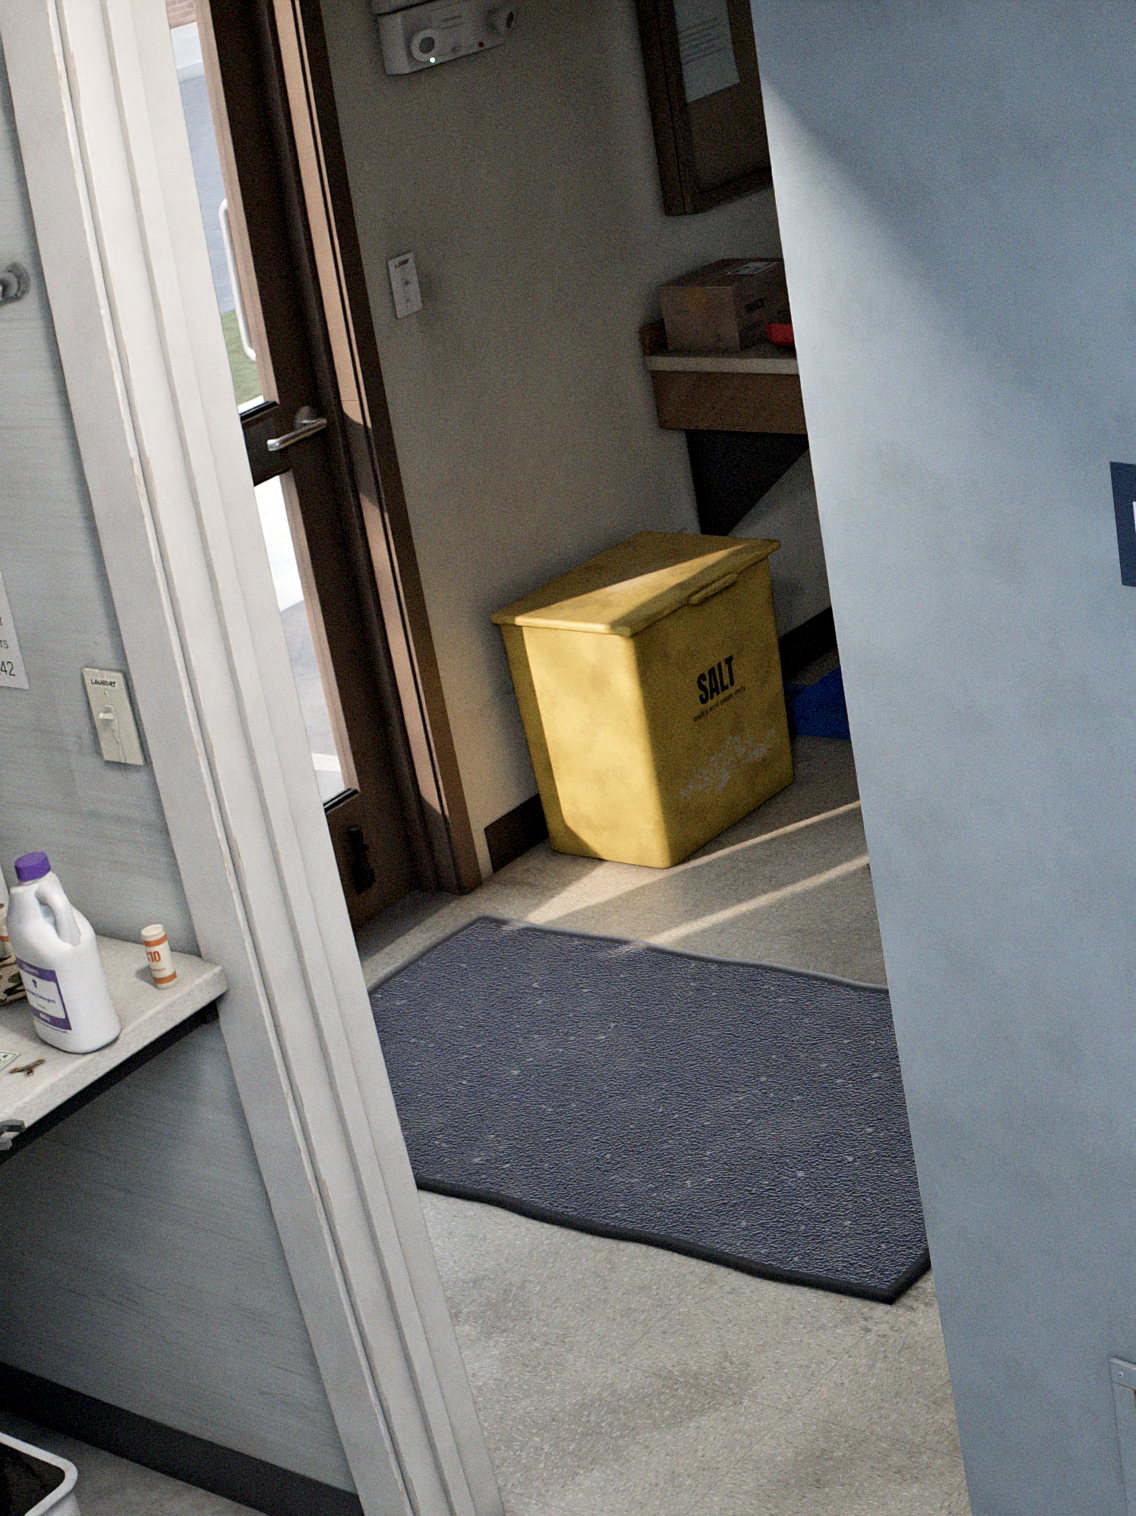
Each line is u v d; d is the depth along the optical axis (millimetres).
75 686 2979
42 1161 3480
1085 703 2175
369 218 4767
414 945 5147
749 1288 4009
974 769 2282
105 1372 3657
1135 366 1995
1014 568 2156
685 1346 3890
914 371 2125
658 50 5329
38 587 2932
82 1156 3422
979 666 2226
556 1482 3628
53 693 3005
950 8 1942
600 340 5415
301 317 4790
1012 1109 2444
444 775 5211
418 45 4658
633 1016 4791
